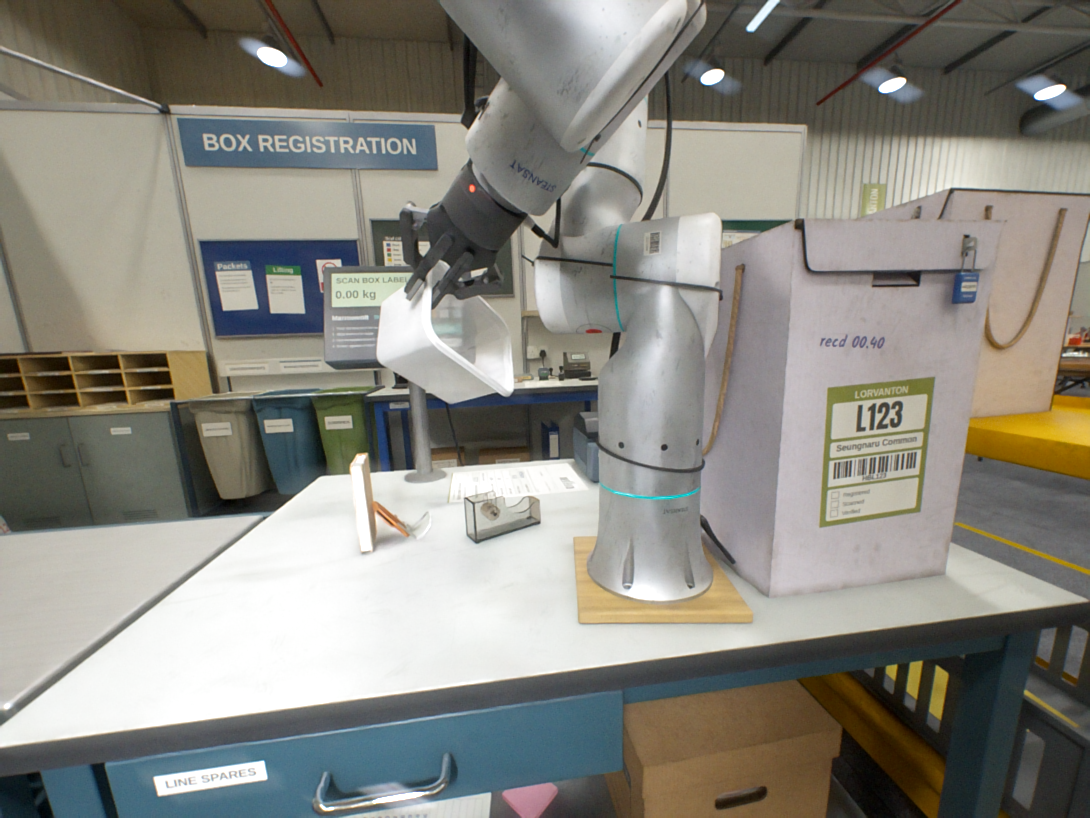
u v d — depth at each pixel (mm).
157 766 365
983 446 637
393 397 2191
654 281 425
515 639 444
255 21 10132
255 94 10724
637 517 477
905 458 490
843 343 450
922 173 13401
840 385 459
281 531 737
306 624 481
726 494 564
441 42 11050
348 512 814
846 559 503
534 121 331
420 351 508
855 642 438
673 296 425
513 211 406
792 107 12534
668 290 424
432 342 478
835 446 471
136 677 410
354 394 2417
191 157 2523
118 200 2521
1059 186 14142
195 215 2587
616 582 494
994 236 451
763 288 467
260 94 10738
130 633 477
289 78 10751
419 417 979
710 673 421
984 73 13084
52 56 7950
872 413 472
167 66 10382
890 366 465
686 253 411
